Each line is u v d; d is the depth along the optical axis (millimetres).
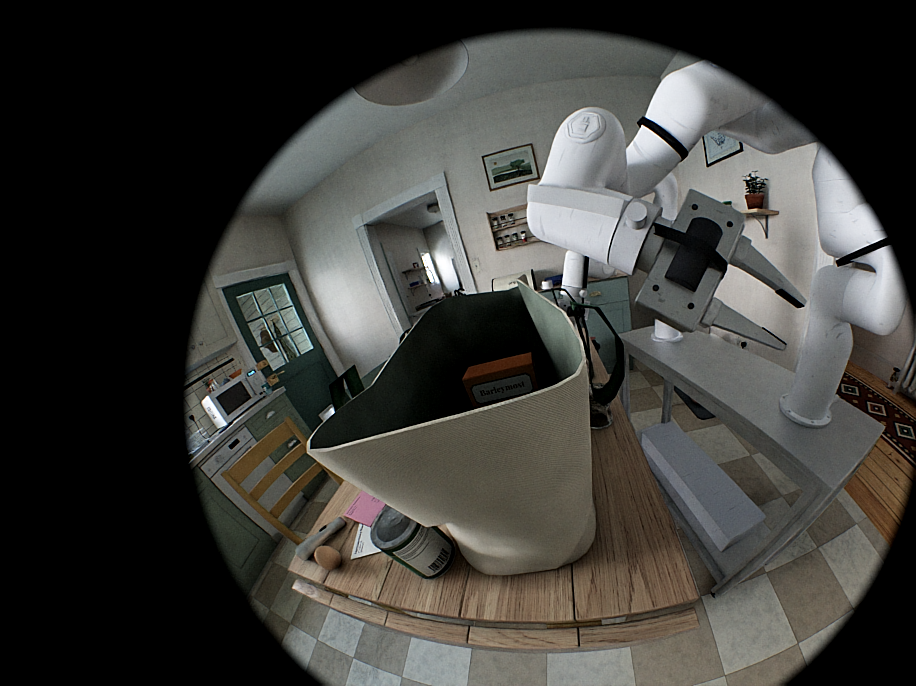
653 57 800
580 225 195
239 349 1192
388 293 2103
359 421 182
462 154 1469
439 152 1434
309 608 695
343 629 641
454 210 1742
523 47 710
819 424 332
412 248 4316
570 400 127
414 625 236
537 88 1157
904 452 635
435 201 3358
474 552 244
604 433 475
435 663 573
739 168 936
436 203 3445
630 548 274
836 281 227
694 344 760
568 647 206
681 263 175
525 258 2012
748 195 875
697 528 759
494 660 591
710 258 167
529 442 119
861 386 1183
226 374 1072
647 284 199
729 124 186
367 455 105
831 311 256
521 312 457
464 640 221
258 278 1331
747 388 499
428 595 253
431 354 365
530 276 1852
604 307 1865
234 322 1125
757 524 624
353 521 376
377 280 2007
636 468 384
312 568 279
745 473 1025
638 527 296
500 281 1885
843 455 269
